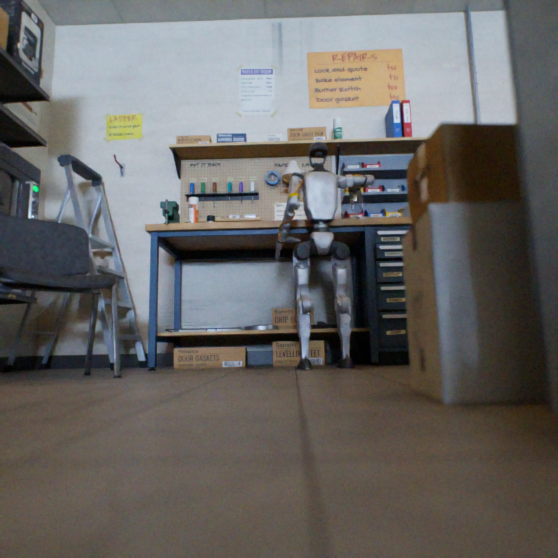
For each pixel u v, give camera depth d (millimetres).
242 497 396
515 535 305
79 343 3632
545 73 691
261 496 397
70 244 2561
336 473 463
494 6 3960
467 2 3907
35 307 3635
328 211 2750
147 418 867
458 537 304
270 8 3924
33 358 3582
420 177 1223
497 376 969
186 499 394
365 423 756
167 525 336
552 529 313
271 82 3946
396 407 940
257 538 310
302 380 1755
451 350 984
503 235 1014
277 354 3115
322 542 301
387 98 3899
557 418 762
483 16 4006
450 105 3884
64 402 1176
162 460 535
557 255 671
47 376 2480
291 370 2524
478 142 1093
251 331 3035
